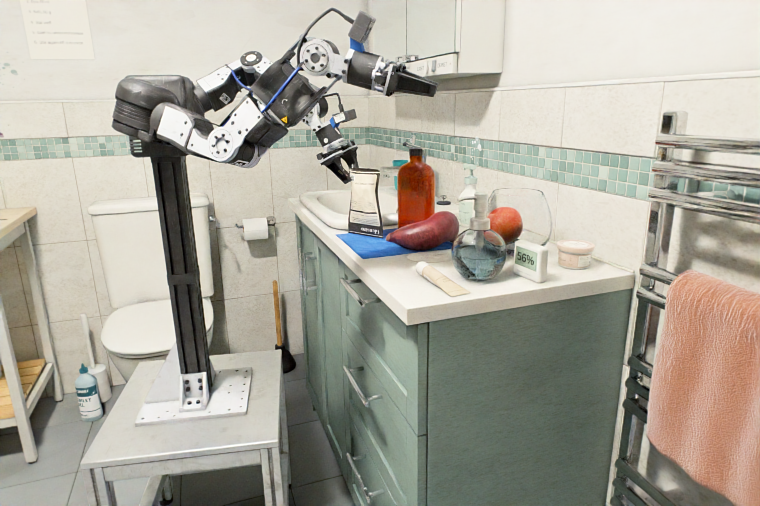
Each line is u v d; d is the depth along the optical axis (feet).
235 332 7.894
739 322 2.243
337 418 5.184
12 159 6.382
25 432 5.760
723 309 2.313
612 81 3.223
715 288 2.380
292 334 8.216
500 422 3.168
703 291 2.412
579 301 3.132
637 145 3.101
